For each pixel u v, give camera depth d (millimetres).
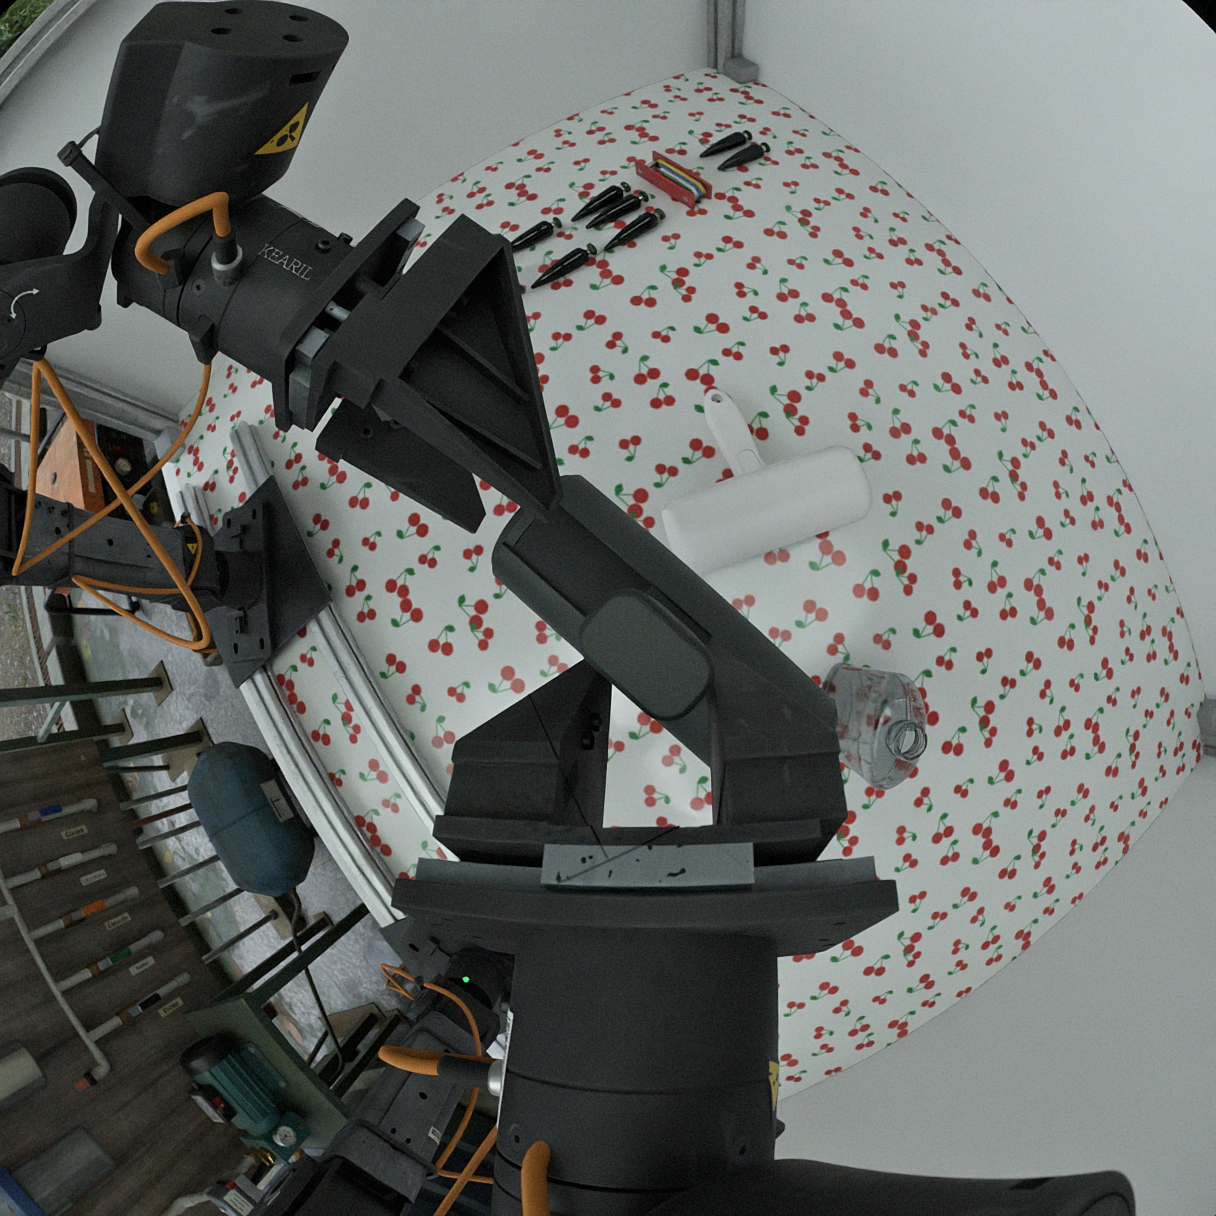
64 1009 478
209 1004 762
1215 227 133
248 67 62
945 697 495
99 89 144
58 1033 443
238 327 140
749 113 524
